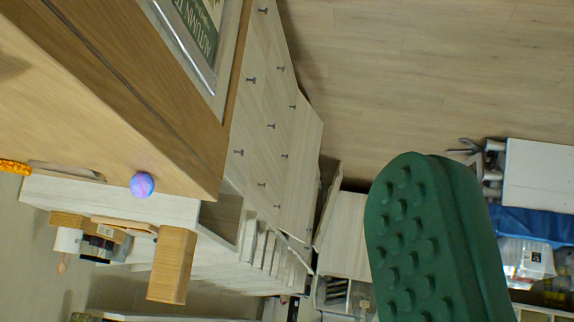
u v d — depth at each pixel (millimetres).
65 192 1695
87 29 589
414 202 96
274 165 2748
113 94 663
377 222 103
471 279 87
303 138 3321
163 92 804
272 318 5737
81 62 588
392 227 100
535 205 3628
